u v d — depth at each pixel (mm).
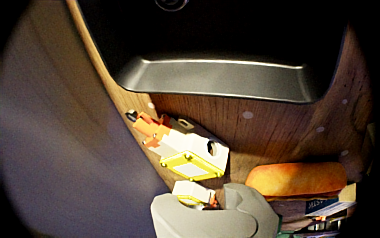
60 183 143
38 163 117
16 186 89
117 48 120
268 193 186
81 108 169
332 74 66
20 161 97
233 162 242
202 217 104
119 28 116
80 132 171
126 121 242
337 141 142
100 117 201
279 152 192
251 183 201
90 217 185
